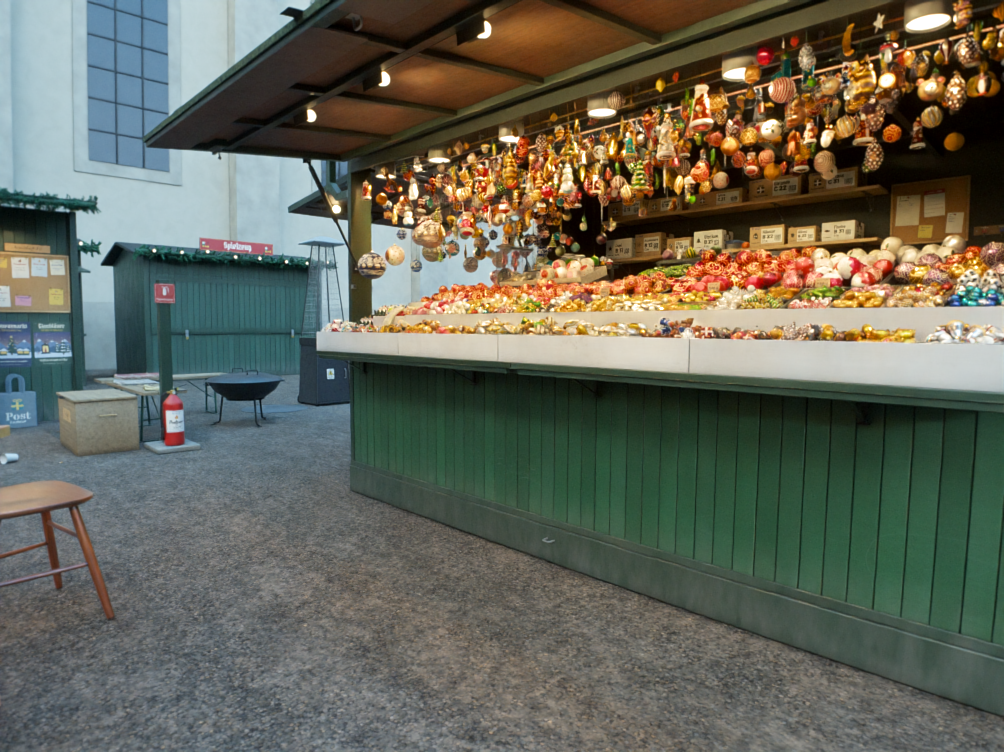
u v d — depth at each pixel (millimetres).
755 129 2488
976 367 1438
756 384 1800
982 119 3454
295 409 7778
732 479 2154
